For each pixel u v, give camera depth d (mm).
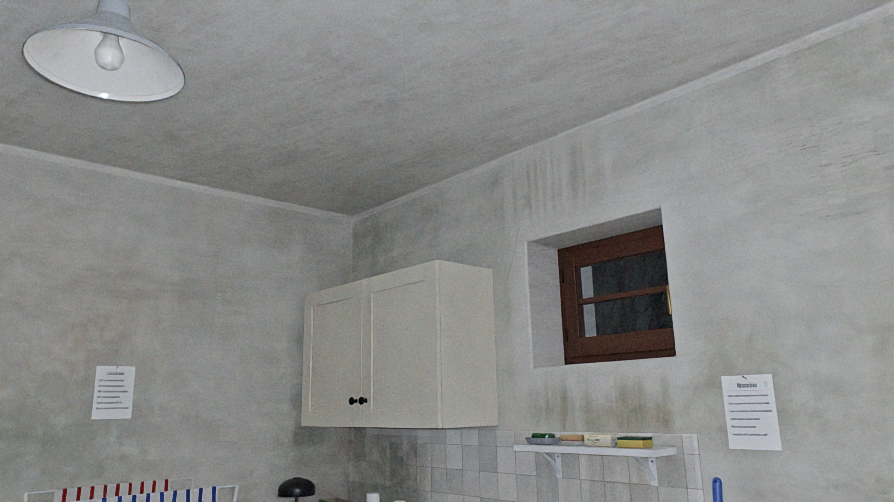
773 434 1831
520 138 2612
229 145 2615
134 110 2293
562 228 2502
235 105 2273
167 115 2338
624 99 2295
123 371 2686
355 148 2675
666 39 1919
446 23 1814
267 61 1990
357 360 2841
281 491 2615
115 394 2650
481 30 1851
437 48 1939
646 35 1896
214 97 2211
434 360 2465
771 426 1838
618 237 2544
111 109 2282
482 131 2537
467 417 2500
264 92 2185
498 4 1733
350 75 2086
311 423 3048
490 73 2093
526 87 2191
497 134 2568
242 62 1993
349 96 2226
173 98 2212
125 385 2681
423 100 2268
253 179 3008
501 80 2140
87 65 1422
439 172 2972
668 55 2009
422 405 2493
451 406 2456
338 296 3027
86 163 2743
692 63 2060
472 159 2824
